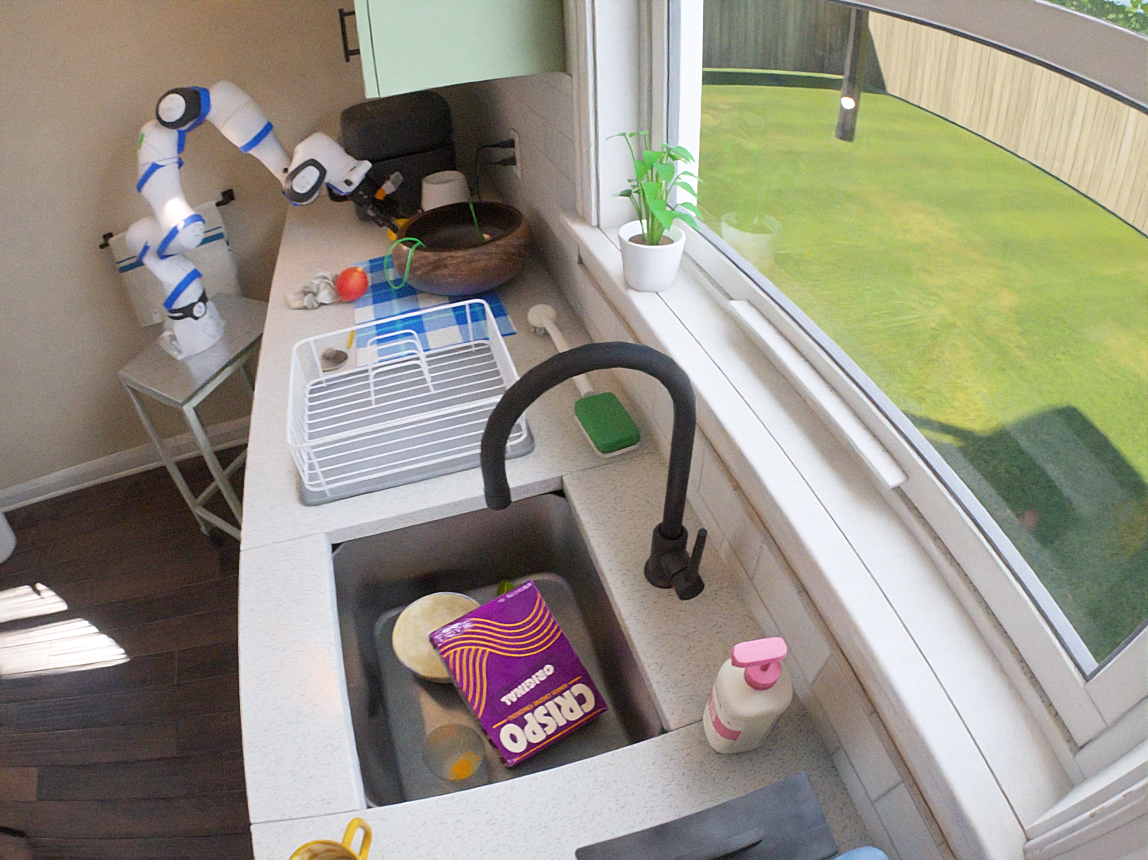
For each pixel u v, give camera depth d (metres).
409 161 1.542
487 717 0.783
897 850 0.466
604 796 0.587
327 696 0.675
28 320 1.697
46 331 1.757
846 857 0.289
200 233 1.310
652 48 0.778
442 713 0.874
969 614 0.457
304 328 1.255
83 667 1.594
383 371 1.122
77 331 1.817
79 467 2.164
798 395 0.676
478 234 1.405
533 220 1.387
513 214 1.312
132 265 1.698
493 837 0.555
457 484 0.918
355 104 1.705
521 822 0.568
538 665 0.825
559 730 0.790
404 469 0.911
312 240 1.593
